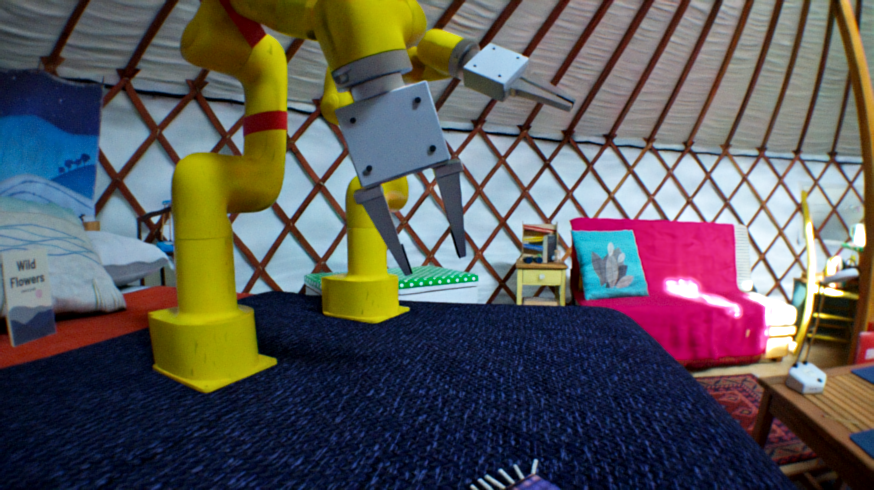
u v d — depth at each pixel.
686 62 2.252
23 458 0.195
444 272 2.352
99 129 1.307
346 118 0.359
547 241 2.527
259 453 0.293
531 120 2.995
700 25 1.901
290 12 0.340
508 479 0.258
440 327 0.707
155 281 1.733
